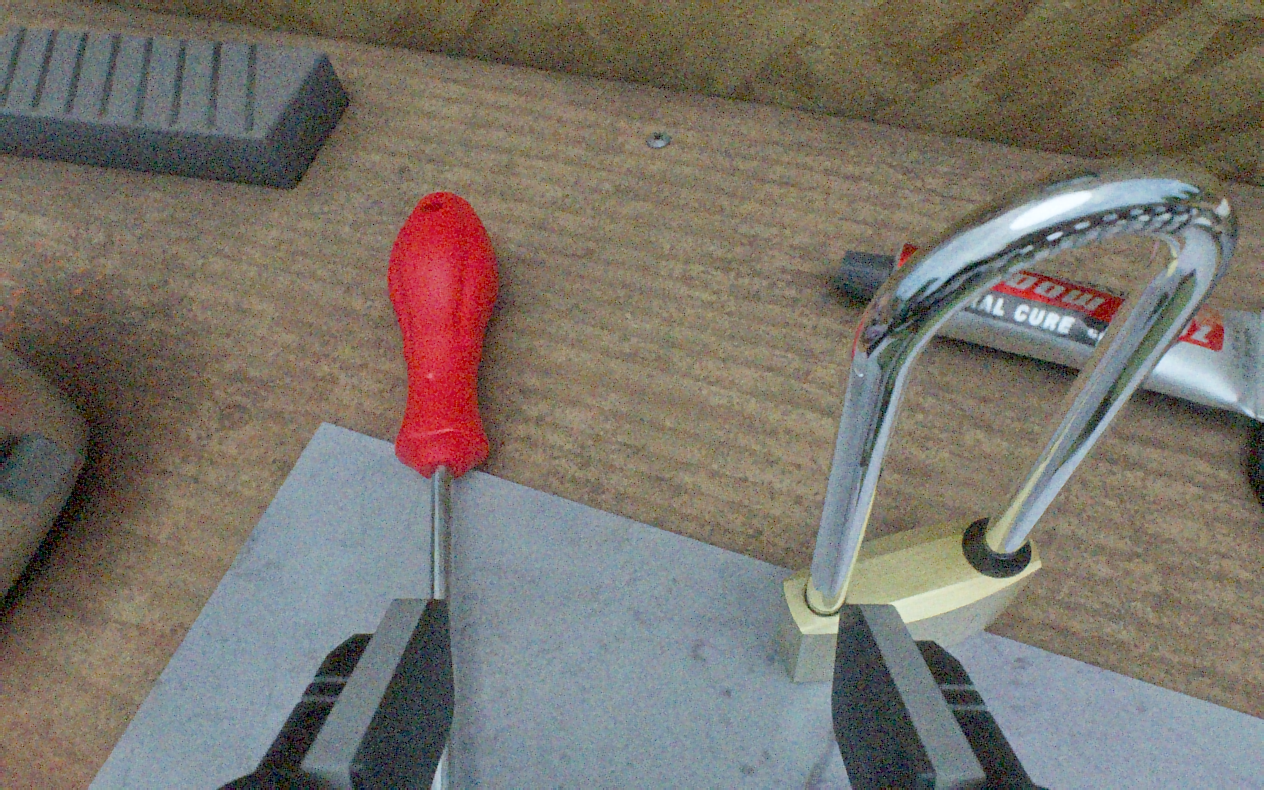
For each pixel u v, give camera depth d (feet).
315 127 1.025
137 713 0.691
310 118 1.013
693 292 0.860
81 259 0.996
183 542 0.782
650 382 0.811
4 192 1.078
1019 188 0.253
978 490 0.716
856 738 0.363
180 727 0.681
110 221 1.024
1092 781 0.585
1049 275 0.744
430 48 1.127
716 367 0.811
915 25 0.848
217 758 0.664
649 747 0.631
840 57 0.911
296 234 0.973
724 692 0.645
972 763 0.283
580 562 0.713
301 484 0.785
